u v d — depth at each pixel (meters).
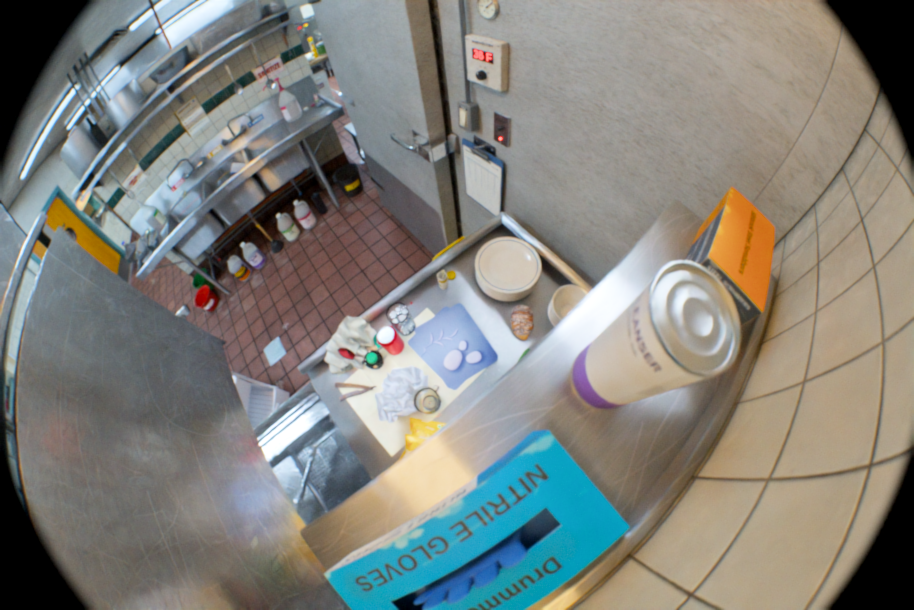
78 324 0.151
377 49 0.856
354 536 0.244
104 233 2.112
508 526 0.190
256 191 1.781
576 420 0.283
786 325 0.213
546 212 0.991
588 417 0.283
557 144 0.736
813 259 0.196
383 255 2.212
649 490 0.238
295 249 2.335
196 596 0.107
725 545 0.102
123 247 2.601
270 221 2.541
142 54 1.192
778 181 0.283
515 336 0.966
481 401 0.301
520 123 0.787
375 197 2.500
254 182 1.722
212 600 0.121
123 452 0.153
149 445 0.203
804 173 0.218
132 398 0.214
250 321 2.070
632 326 0.171
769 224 0.251
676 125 0.417
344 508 0.258
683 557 0.131
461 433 0.288
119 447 0.150
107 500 0.089
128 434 0.176
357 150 2.625
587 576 0.186
